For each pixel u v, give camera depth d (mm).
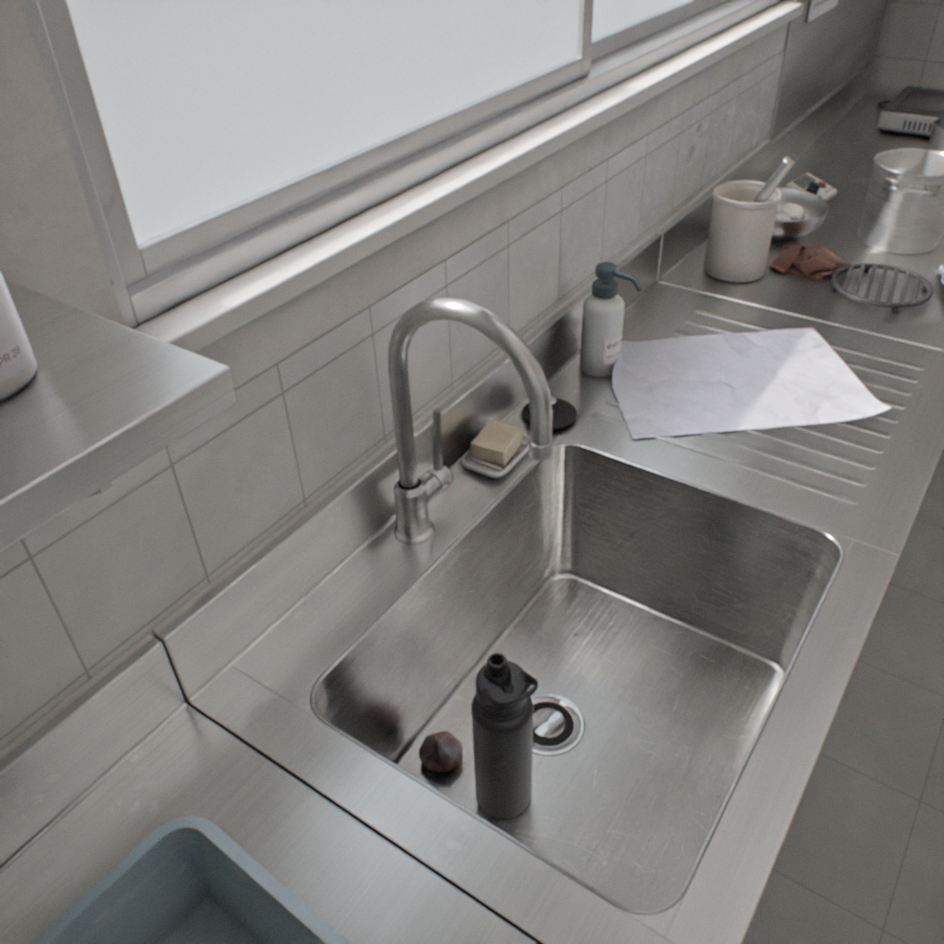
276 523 962
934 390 1338
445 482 1107
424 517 1082
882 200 1708
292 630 983
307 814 801
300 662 946
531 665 1257
